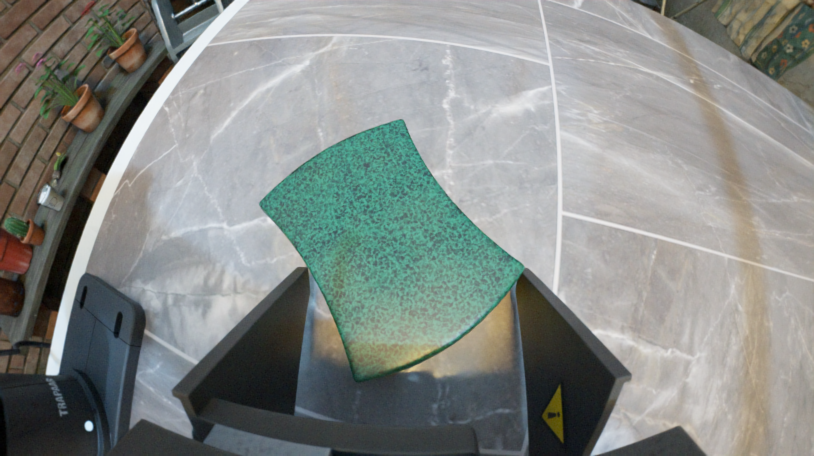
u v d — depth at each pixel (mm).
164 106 191
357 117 168
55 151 721
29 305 521
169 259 142
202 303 133
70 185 689
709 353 106
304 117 171
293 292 104
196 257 142
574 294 127
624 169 150
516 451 103
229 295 134
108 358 110
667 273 126
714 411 93
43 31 504
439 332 100
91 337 114
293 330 101
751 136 162
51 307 643
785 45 424
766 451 73
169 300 133
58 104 675
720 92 182
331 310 104
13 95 479
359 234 113
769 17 406
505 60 184
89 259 144
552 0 221
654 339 115
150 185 162
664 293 123
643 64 188
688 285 122
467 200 147
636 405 104
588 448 51
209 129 174
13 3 365
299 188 122
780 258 119
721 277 121
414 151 126
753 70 206
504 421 109
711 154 154
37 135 616
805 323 97
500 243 138
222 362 56
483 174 152
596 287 128
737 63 208
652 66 188
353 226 115
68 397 82
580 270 131
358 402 116
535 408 85
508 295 130
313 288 134
